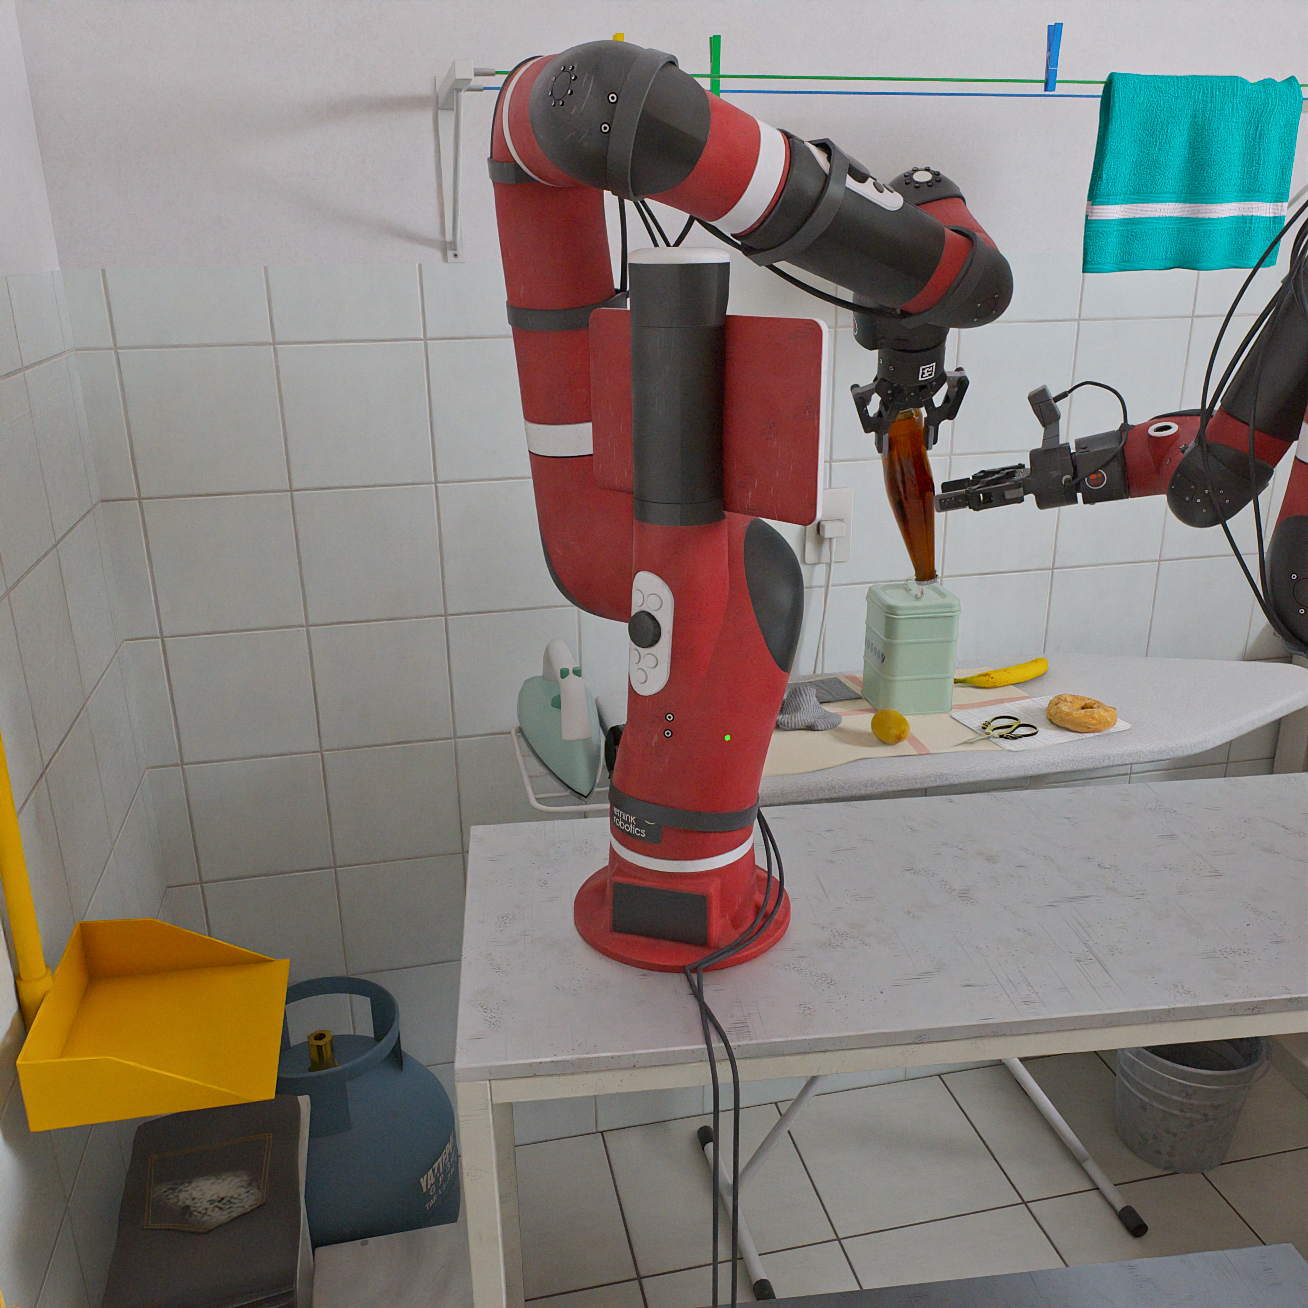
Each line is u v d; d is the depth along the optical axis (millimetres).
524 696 1694
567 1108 2125
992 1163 2076
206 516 1655
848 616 1928
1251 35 1762
